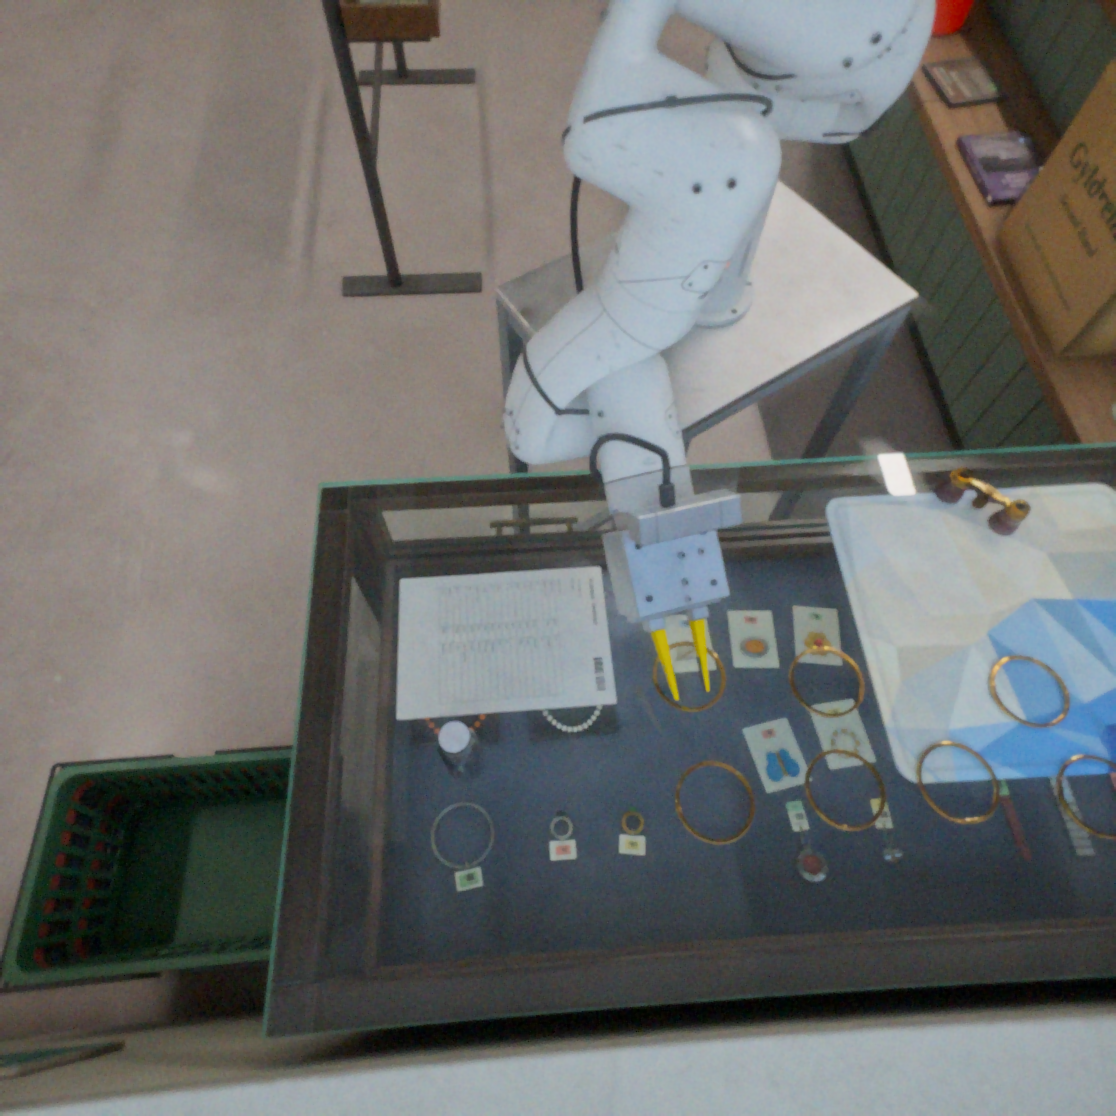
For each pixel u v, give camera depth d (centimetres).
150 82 269.2
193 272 227.3
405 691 71.5
